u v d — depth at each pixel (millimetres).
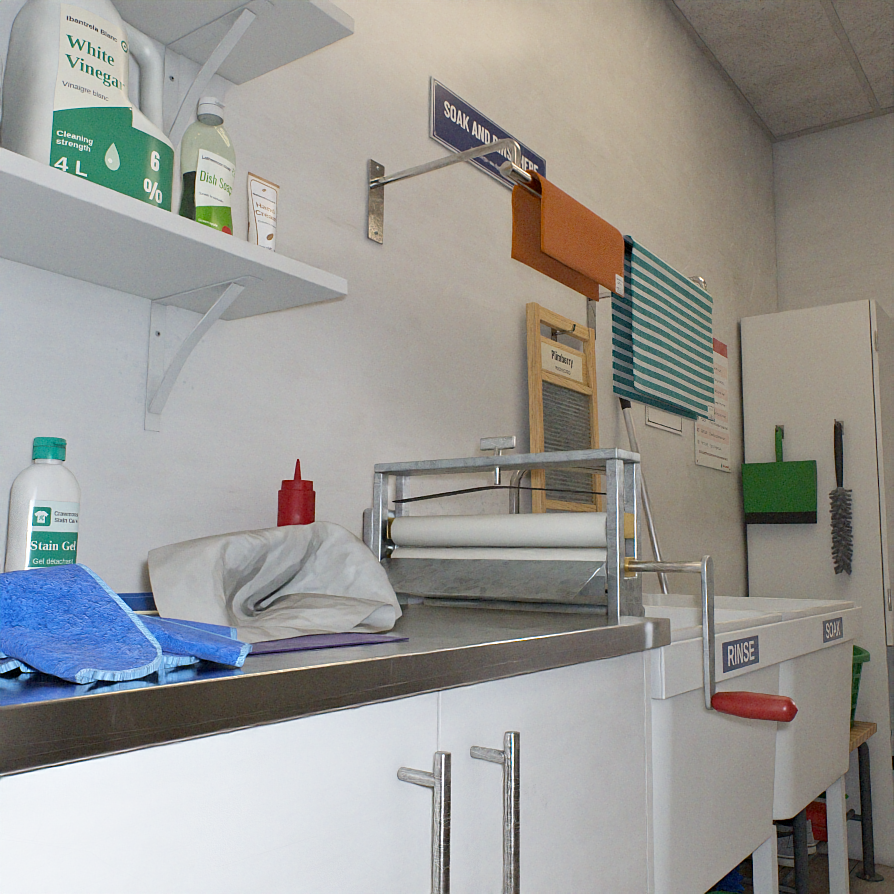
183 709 464
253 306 1219
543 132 2143
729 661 1199
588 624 897
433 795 671
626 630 907
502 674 714
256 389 1341
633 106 2611
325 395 1463
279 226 1402
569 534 1100
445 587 1104
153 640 499
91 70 933
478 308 1858
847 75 3313
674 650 1048
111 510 1128
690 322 1962
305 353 1431
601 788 894
